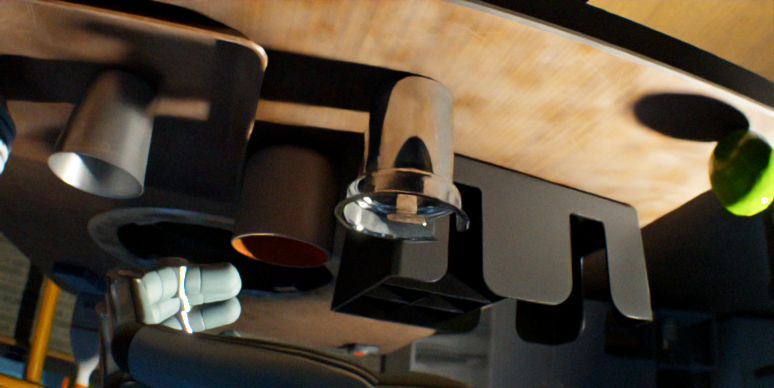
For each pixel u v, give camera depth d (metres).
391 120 0.351
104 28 0.335
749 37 1.249
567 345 2.949
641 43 0.330
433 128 0.350
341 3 0.311
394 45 0.341
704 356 3.842
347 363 0.151
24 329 2.727
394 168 0.329
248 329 1.288
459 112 0.400
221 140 0.461
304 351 0.153
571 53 0.329
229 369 0.149
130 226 0.821
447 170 0.347
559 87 0.361
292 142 0.461
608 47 0.320
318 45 0.347
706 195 2.051
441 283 0.447
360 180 0.371
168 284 0.221
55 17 0.325
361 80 0.377
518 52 0.335
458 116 0.405
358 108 0.408
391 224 0.386
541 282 0.426
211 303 0.268
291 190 0.436
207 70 0.373
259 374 0.148
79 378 1.087
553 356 2.903
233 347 0.155
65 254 0.891
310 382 0.145
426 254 0.399
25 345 2.633
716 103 0.352
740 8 1.168
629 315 0.447
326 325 1.131
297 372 0.147
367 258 0.444
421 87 0.360
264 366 0.149
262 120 0.434
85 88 0.373
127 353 0.160
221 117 0.427
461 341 3.237
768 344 3.616
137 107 0.373
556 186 0.475
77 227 0.739
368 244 0.453
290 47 0.351
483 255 0.417
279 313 1.075
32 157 0.496
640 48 0.327
